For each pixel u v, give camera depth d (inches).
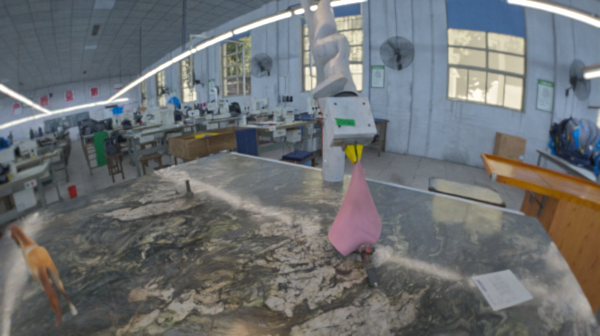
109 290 12.44
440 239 19.07
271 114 206.09
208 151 78.91
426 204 26.46
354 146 18.76
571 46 68.37
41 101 324.96
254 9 241.38
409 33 152.62
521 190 102.67
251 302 13.50
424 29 147.41
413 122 177.01
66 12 115.65
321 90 18.63
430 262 16.21
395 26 157.47
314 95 19.23
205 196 29.72
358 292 14.16
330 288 14.70
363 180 18.06
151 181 35.60
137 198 28.59
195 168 42.65
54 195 99.17
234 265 16.95
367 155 181.01
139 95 560.93
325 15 21.87
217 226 22.48
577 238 18.91
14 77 175.59
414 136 179.62
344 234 17.52
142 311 11.51
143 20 207.76
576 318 6.20
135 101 569.93
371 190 31.36
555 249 13.48
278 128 107.22
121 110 276.98
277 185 33.59
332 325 11.79
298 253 18.56
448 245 18.02
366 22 174.79
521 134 120.32
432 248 17.93
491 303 10.86
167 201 27.94
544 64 92.28
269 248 19.21
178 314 11.90
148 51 346.64
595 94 64.52
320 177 36.85
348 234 17.46
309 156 98.61
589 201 16.74
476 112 141.27
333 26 21.80
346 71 19.59
